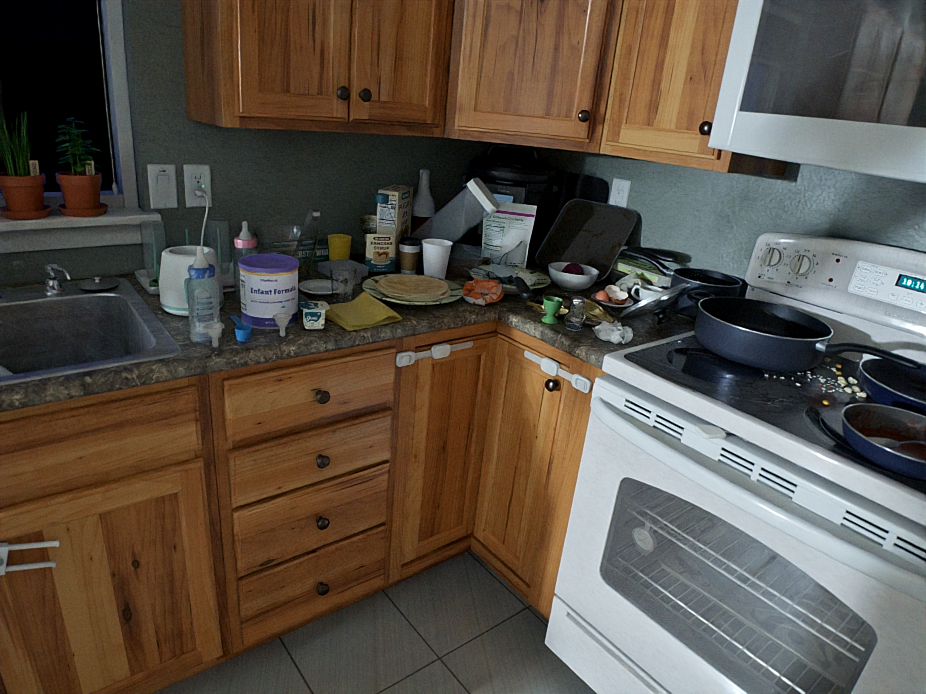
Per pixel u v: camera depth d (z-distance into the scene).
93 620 1.175
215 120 1.345
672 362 1.281
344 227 1.915
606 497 1.329
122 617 1.213
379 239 1.683
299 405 1.294
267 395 1.237
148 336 1.213
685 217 1.781
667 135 1.434
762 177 1.581
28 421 0.978
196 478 1.202
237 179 1.657
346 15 1.361
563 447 1.493
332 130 1.460
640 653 1.321
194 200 1.601
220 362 1.144
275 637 1.620
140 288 1.463
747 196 1.623
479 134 1.650
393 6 1.429
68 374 1.010
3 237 1.358
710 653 1.194
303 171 1.766
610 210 1.972
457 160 2.092
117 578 1.177
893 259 1.298
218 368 1.146
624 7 1.486
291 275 1.276
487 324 1.593
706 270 1.727
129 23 1.373
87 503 1.081
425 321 1.431
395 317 1.406
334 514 1.467
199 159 1.577
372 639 1.651
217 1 1.215
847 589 0.942
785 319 1.462
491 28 1.537
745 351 1.273
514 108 1.601
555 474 1.532
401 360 1.432
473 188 1.712
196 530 1.243
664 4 1.387
